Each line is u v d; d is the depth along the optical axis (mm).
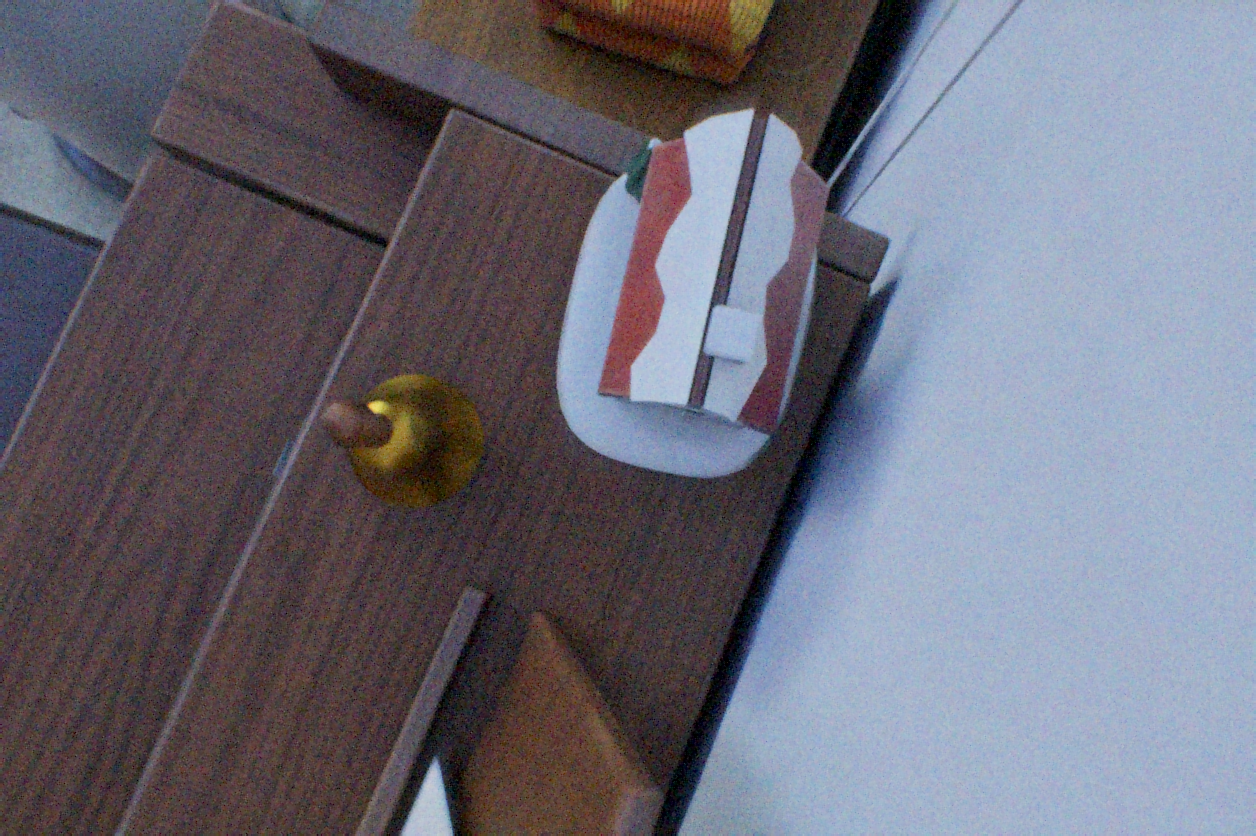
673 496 436
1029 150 332
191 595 481
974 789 183
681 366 324
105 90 947
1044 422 222
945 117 524
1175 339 179
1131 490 172
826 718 289
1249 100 189
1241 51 202
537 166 446
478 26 807
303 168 496
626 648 429
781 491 438
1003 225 324
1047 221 281
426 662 425
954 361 313
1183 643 140
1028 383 242
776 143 332
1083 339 221
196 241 496
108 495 483
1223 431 152
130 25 889
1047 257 268
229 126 496
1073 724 159
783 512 499
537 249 443
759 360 347
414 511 430
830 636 320
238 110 497
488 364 437
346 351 435
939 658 225
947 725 206
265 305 495
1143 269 205
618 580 431
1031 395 237
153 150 1095
